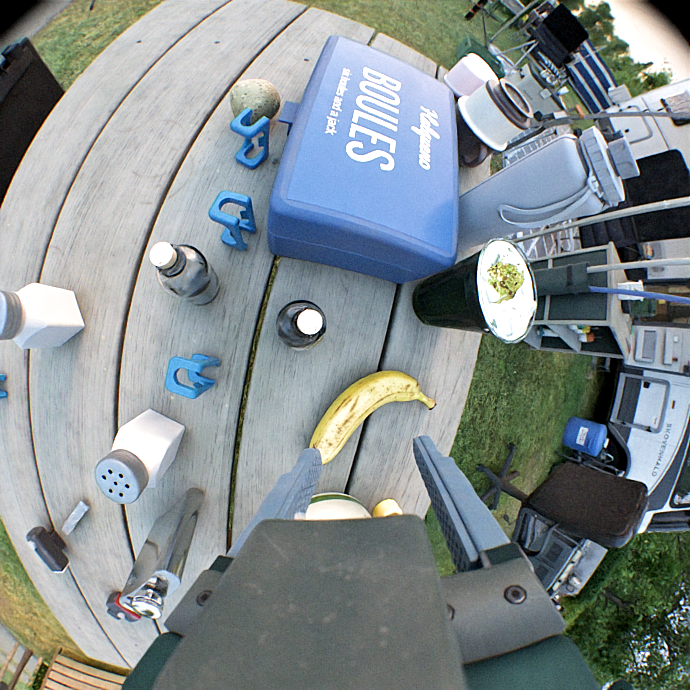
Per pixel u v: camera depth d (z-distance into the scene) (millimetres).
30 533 115
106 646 175
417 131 148
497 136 186
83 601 166
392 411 288
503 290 162
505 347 1388
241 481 240
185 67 122
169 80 123
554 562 1512
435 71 227
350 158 137
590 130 70
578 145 86
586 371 2046
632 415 1531
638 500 552
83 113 90
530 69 755
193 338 204
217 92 151
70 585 158
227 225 153
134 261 172
